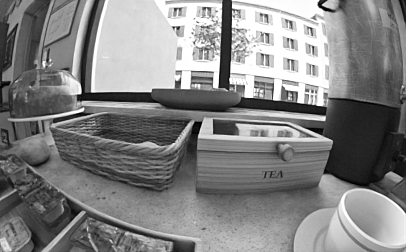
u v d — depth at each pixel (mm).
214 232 129
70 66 528
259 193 203
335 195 157
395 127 109
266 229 127
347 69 190
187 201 183
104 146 171
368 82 147
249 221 145
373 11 96
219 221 147
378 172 123
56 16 459
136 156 170
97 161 182
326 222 103
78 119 278
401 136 100
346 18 158
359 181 157
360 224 65
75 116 561
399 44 79
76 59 544
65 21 470
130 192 181
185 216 153
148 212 149
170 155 181
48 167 160
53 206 64
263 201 182
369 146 148
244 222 144
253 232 126
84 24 522
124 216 131
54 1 436
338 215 69
